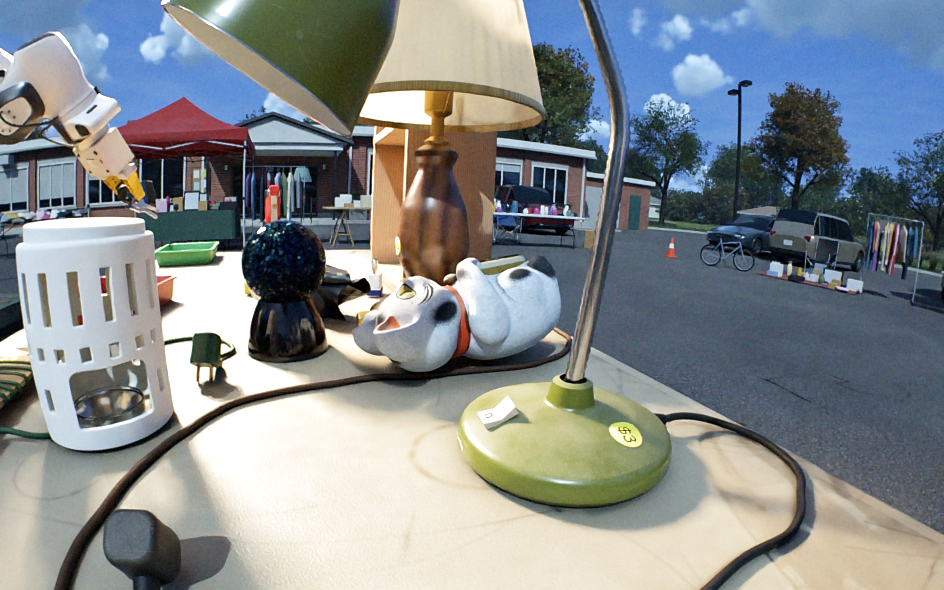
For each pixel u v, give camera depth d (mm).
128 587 134
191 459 240
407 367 389
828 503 204
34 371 204
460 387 389
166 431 266
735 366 2597
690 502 226
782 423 1791
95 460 214
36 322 193
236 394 339
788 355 2825
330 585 163
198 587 146
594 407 275
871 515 183
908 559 139
